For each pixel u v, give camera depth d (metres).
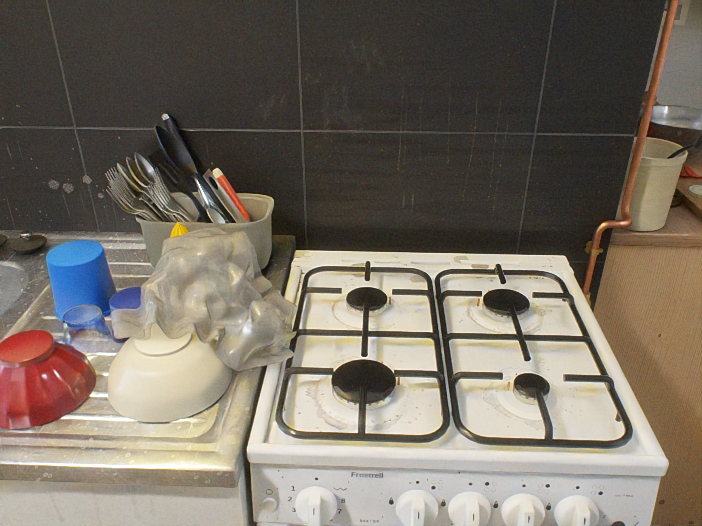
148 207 1.102
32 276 1.085
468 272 1.092
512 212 1.171
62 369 0.805
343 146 1.121
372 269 1.098
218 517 0.780
